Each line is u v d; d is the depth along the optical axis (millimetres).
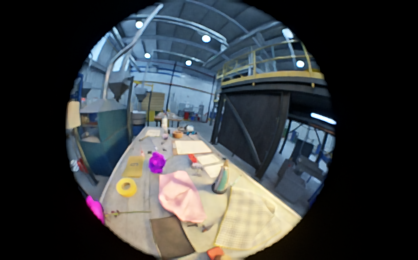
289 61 2514
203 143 738
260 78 1271
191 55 6924
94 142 436
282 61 3154
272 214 100
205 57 7217
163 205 151
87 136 418
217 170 398
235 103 2256
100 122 482
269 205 143
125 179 183
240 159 2164
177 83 9270
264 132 1437
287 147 4183
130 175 219
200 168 399
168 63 7588
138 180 223
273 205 133
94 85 1697
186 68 8958
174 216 137
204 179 325
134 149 408
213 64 8722
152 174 282
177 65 8162
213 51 5409
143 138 570
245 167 1770
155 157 311
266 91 1305
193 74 9704
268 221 80
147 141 559
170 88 9081
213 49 5323
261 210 131
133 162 295
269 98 1283
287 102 870
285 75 743
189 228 110
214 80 11201
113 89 808
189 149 581
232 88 2222
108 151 620
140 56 5433
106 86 575
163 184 246
